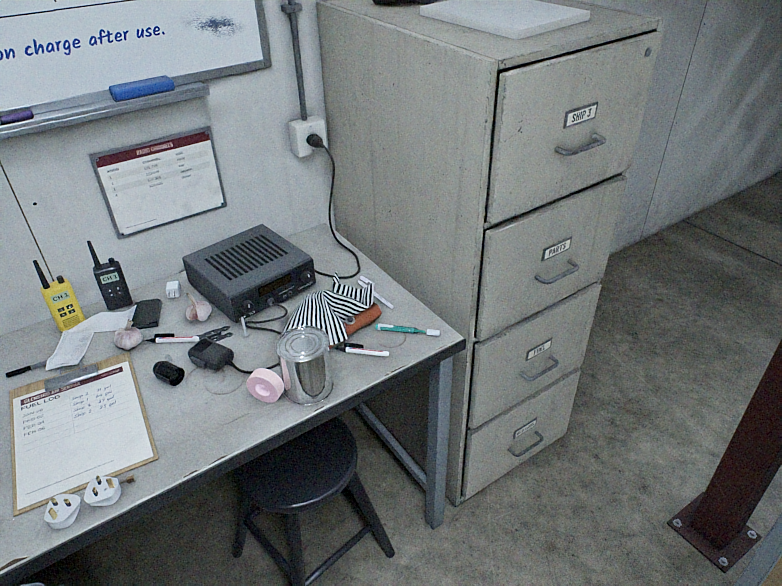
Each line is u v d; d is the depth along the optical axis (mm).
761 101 2953
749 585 1281
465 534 1732
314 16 1444
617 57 1165
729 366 2253
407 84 1234
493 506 1802
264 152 1546
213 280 1354
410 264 1495
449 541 1716
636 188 2692
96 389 1200
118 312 1404
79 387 1206
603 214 1420
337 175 1660
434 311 1478
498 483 1866
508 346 1472
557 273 1434
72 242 1381
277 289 1385
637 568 1643
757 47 2680
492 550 1692
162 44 1266
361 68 1359
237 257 1427
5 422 1144
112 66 1233
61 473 1041
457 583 1620
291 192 1653
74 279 1427
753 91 2858
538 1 1296
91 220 1381
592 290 1576
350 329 1299
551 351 1614
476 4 1288
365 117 1422
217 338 1320
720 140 2913
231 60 1364
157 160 1392
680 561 1657
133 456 1066
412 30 1191
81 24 1167
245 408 1157
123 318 1385
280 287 1388
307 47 1473
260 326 1353
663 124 2558
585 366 2268
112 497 990
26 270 1354
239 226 1612
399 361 1252
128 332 1289
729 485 1556
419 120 1243
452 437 1646
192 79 1331
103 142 1313
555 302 1498
